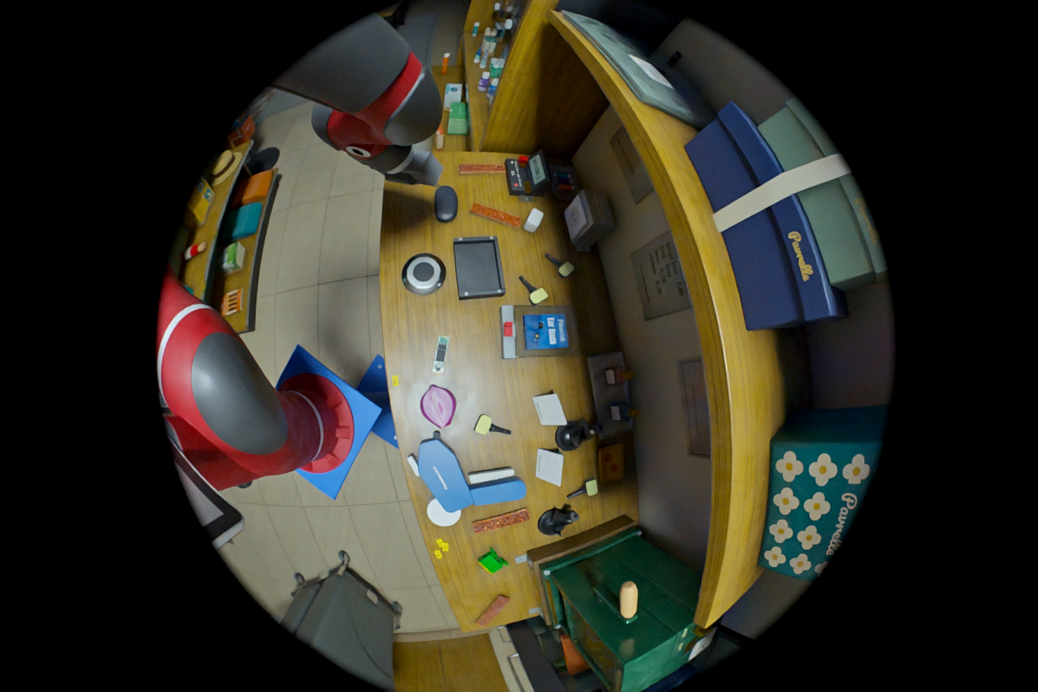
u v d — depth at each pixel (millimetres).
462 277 577
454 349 565
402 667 703
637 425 643
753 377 179
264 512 940
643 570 406
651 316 556
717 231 190
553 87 462
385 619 866
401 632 1040
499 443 566
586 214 593
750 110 211
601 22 246
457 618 462
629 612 264
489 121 557
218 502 85
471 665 816
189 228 524
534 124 589
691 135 217
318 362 465
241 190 895
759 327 169
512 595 514
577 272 677
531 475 575
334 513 1111
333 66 77
